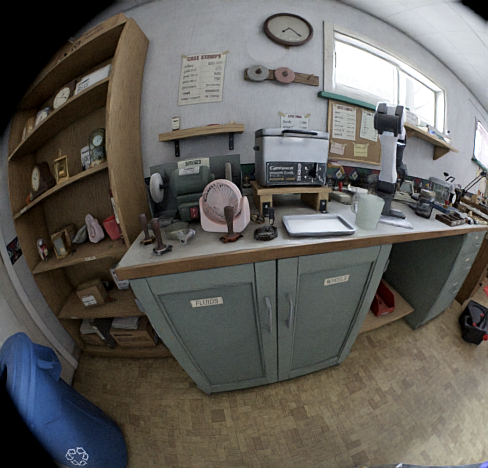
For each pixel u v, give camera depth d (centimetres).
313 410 80.5
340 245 51.1
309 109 78.6
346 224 57.8
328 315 69.3
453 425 52.5
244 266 46.4
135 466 31.4
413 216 75.7
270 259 46.8
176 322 50.5
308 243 48.0
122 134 44.5
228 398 84.1
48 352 27.7
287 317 61.0
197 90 58.7
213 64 52.9
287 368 82.0
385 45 56.8
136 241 47.6
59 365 27.9
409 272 126.6
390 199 66.3
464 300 136.9
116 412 55.7
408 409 72.7
